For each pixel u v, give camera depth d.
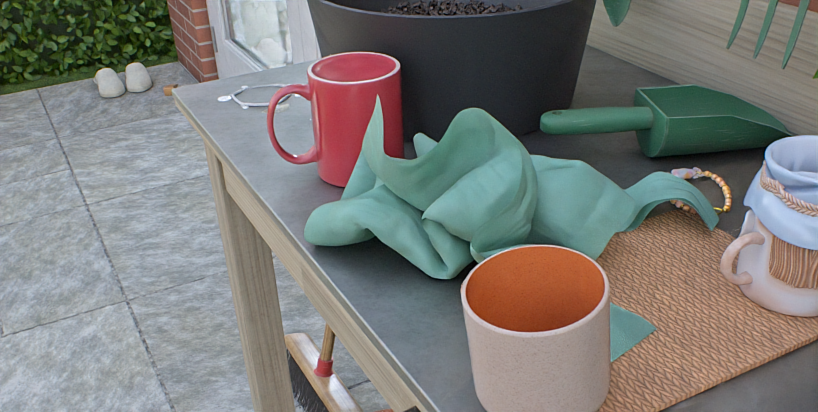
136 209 2.533
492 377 0.452
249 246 1.030
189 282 2.187
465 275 0.612
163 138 2.979
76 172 2.766
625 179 0.733
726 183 0.721
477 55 0.740
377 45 0.752
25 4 3.437
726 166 0.748
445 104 0.772
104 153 2.886
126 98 3.326
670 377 0.502
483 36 0.728
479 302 0.485
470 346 0.462
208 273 2.217
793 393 0.495
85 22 3.528
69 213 2.526
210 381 1.845
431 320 0.567
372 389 1.805
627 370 0.509
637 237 0.640
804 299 0.536
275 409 1.179
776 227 0.519
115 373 1.878
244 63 2.949
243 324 1.095
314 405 1.681
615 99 0.889
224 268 2.236
